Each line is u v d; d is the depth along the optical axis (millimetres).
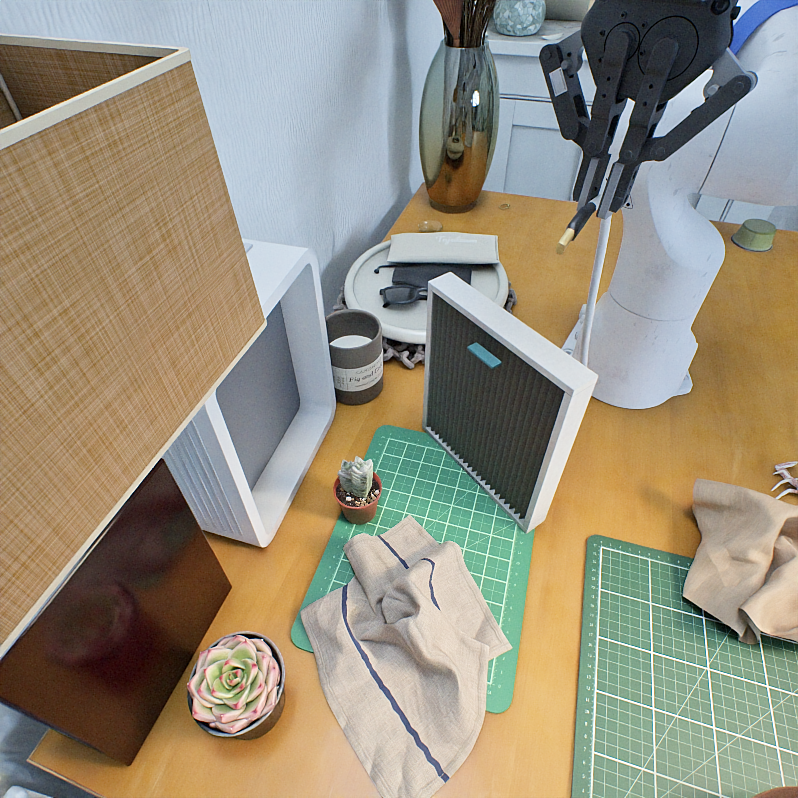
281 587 562
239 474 490
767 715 469
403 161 1186
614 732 462
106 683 396
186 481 515
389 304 838
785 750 450
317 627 516
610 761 448
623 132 529
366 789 440
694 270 586
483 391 556
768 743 454
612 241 1034
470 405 591
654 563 569
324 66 753
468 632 522
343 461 571
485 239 903
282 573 573
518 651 510
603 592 548
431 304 554
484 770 447
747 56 534
